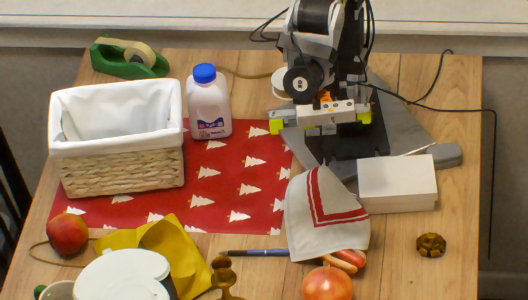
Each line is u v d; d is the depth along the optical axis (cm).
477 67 267.7
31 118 302.6
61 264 236.3
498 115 285.7
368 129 251.4
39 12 282.8
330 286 220.3
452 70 267.5
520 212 303.9
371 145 250.0
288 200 232.0
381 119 255.0
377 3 276.7
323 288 220.2
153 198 247.2
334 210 229.8
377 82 264.3
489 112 285.4
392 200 237.5
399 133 253.2
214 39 279.8
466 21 270.4
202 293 229.6
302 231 232.5
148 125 253.4
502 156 293.3
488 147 292.1
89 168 242.6
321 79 214.9
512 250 312.4
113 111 250.5
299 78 212.8
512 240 310.2
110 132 251.9
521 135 288.6
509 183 298.4
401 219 238.9
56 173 253.9
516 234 308.7
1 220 273.0
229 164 252.3
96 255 237.8
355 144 250.5
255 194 246.0
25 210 286.5
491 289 320.3
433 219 238.4
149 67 269.7
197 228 240.8
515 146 290.9
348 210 230.0
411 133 253.0
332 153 225.3
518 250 312.1
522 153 292.0
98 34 282.6
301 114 210.4
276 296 228.0
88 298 196.4
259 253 234.4
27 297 231.7
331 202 229.0
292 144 253.1
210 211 243.7
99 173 243.9
